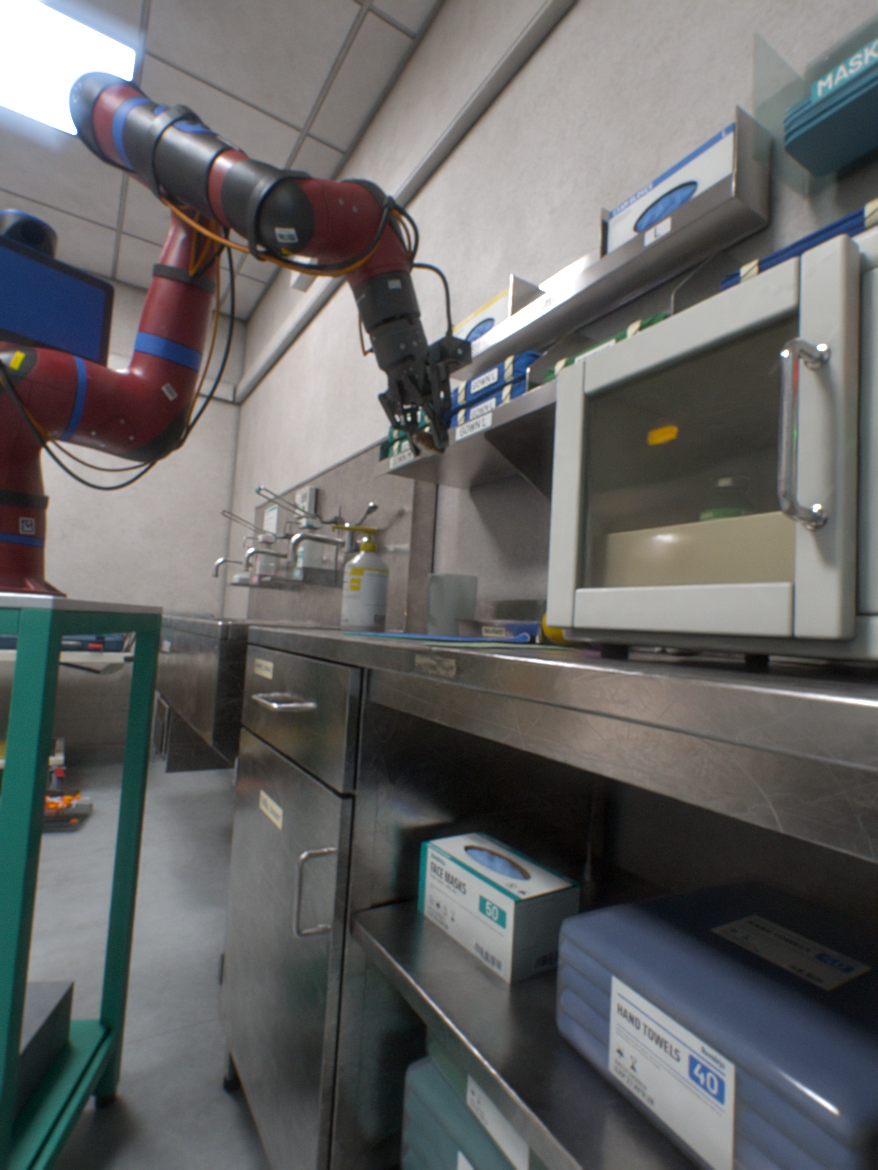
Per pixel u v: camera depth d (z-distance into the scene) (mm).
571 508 567
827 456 375
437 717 620
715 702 333
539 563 1263
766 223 880
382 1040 780
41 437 863
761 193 873
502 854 758
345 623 1222
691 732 345
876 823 282
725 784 348
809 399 387
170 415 1003
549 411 950
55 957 1549
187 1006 1387
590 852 982
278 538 2532
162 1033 1293
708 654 882
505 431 1058
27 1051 903
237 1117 1089
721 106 977
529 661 471
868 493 375
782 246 867
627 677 386
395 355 779
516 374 986
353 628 1211
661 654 852
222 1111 1100
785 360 364
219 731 1321
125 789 1128
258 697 987
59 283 980
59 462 879
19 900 709
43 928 1684
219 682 1324
